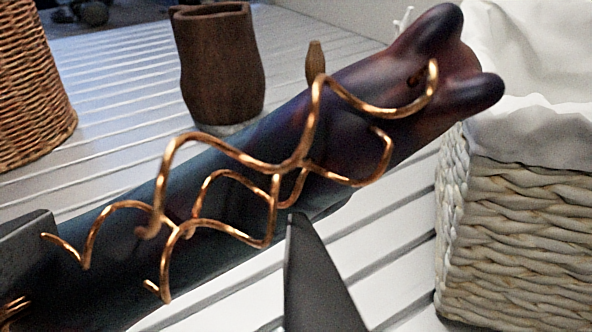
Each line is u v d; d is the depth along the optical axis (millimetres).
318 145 104
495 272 263
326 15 1058
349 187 114
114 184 497
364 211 437
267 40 972
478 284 282
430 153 535
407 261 376
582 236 227
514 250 249
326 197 117
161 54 907
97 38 1035
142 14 1764
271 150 113
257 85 551
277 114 117
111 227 129
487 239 252
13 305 121
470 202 238
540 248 244
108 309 129
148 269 128
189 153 551
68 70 845
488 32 363
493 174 218
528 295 268
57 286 122
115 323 137
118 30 1091
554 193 216
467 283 287
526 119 188
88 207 462
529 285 262
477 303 290
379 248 391
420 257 379
